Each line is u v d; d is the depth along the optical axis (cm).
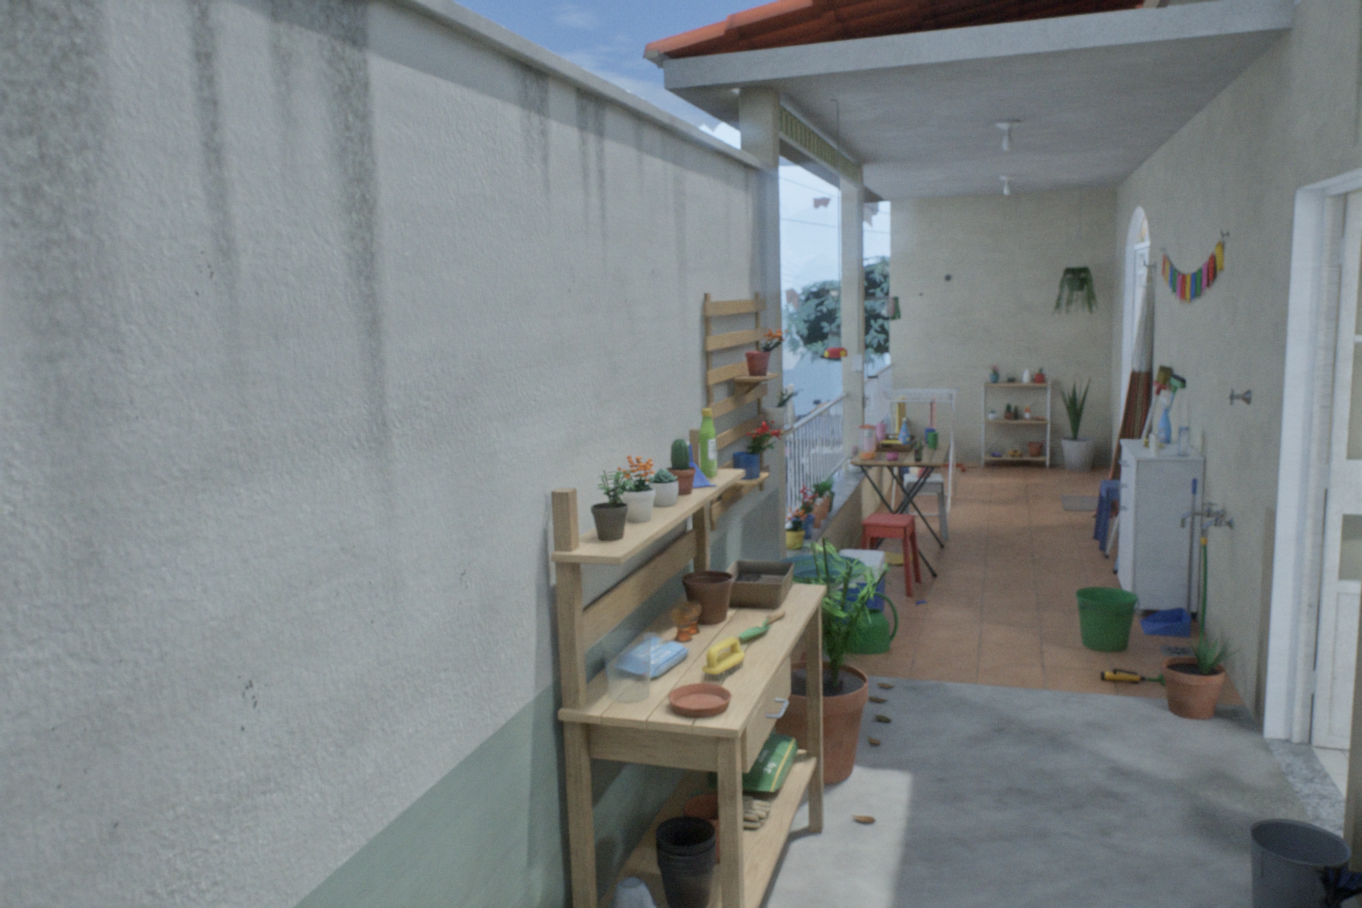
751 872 270.5
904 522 597.9
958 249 1025.3
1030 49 402.9
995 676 472.9
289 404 150.3
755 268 426.8
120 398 121.5
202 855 135.2
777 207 465.7
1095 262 989.4
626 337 283.1
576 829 243.5
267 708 146.7
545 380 233.7
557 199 238.4
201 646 134.5
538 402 230.4
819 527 576.9
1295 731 394.4
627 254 282.9
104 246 119.0
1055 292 1004.4
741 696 242.9
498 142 210.5
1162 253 670.5
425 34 183.6
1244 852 320.7
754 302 414.9
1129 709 431.3
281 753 149.8
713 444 320.3
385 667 174.7
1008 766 383.6
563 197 241.6
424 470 185.5
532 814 230.7
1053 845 328.4
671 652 263.2
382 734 174.2
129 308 122.5
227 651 139.0
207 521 135.1
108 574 120.2
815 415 626.2
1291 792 357.2
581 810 242.3
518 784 223.7
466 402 199.6
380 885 174.3
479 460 204.9
